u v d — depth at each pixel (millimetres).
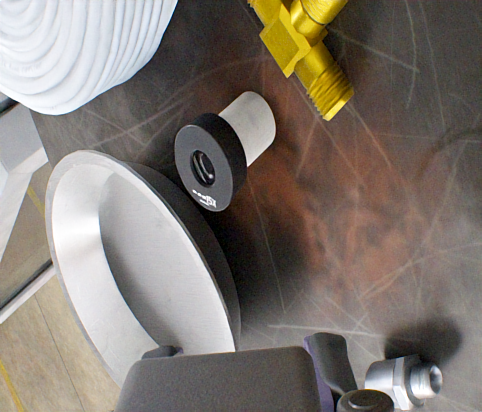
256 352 121
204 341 432
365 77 302
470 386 331
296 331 396
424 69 283
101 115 433
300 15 289
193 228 370
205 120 322
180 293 428
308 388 108
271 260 386
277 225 373
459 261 308
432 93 285
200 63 362
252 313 415
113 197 434
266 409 103
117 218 440
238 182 323
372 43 293
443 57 275
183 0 352
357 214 335
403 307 339
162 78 384
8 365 3303
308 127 333
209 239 379
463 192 293
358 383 381
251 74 343
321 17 285
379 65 295
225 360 119
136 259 445
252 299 410
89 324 467
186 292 424
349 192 333
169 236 413
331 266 359
